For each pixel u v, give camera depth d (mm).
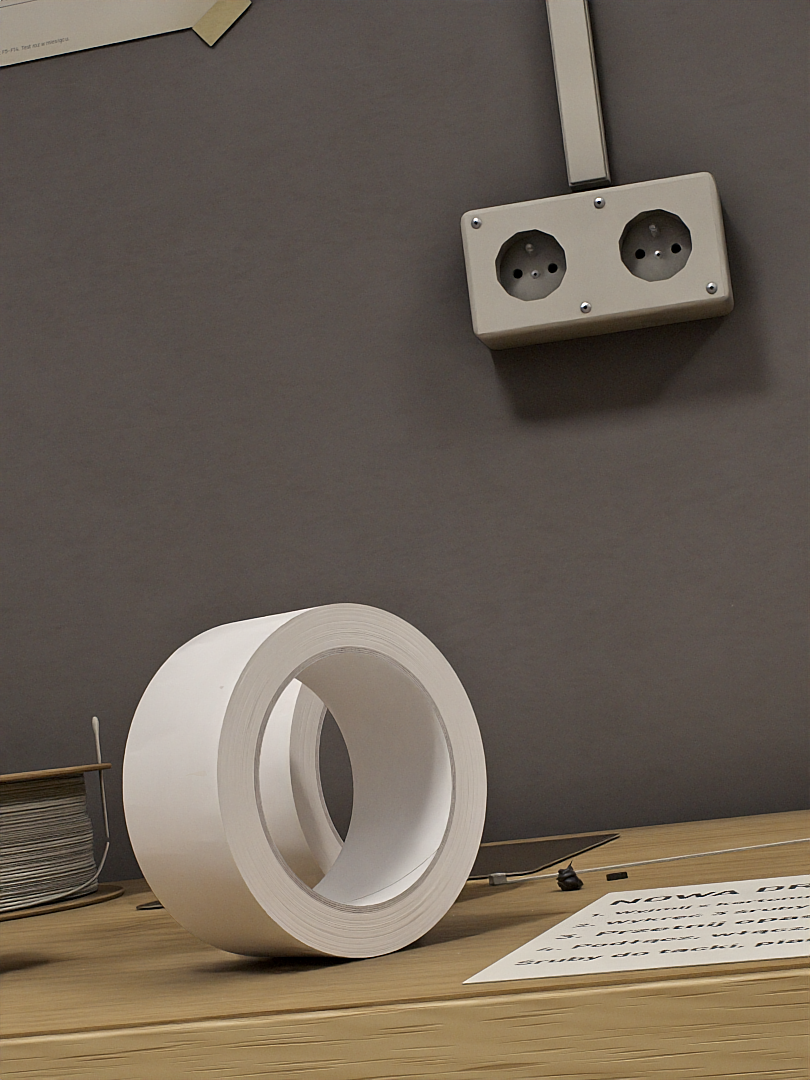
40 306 1195
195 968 651
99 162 1193
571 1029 511
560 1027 511
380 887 645
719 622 1103
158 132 1187
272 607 1155
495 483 1133
